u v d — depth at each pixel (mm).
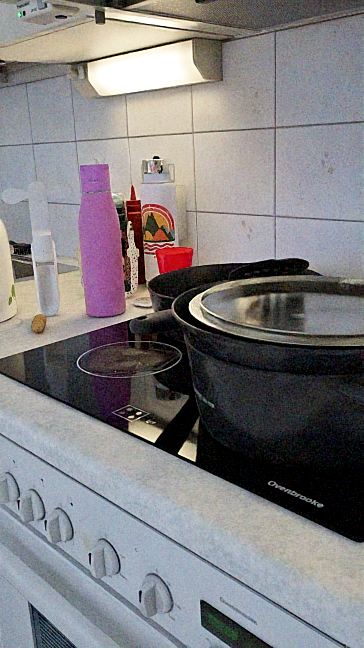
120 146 1374
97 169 982
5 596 883
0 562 725
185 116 1210
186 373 755
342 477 507
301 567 409
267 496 485
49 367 799
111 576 640
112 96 1345
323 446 504
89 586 679
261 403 507
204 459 546
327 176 1011
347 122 965
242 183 1145
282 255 1116
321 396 485
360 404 487
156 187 1159
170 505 489
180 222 1264
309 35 975
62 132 1522
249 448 535
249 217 1152
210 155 1186
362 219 984
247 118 1102
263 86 1061
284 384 489
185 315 622
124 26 937
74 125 1482
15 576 700
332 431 497
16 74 1625
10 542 820
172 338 882
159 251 1163
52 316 1063
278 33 1015
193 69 1085
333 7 808
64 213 1600
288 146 1053
